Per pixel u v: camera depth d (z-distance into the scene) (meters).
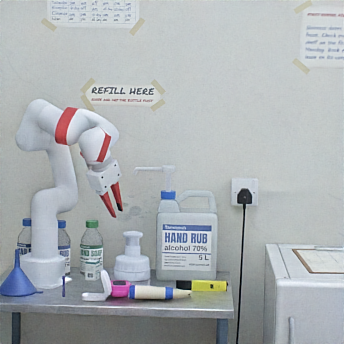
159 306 2.716
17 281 2.807
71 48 3.136
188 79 3.132
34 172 3.176
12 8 3.132
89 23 3.127
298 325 2.614
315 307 2.608
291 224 3.162
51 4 3.125
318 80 3.118
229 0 3.106
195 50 3.123
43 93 3.152
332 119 3.128
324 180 3.146
